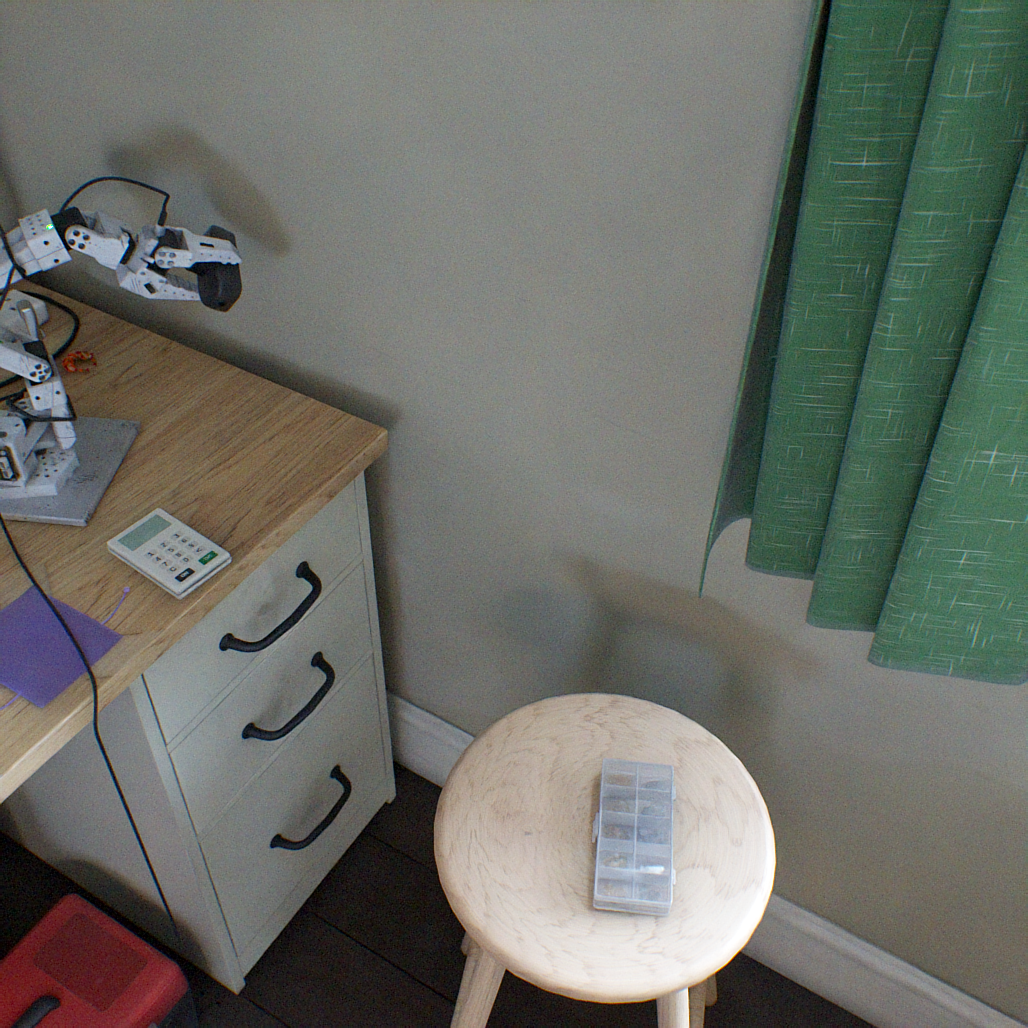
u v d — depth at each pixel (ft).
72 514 3.808
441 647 5.228
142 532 3.727
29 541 3.759
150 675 3.642
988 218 2.140
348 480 4.097
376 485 4.743
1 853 5.642
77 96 4.286
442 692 5.467
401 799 5.883
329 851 5.417
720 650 4.192
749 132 2.926
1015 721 3.627
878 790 4.182
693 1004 4.426
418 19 3.264
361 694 5.065
